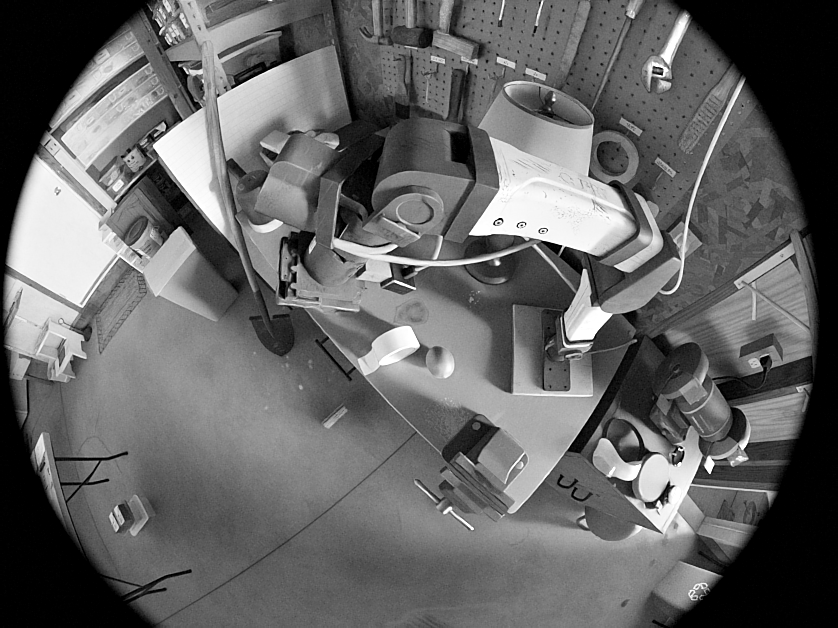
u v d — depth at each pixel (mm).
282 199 173
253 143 750
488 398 578
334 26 588
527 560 1006
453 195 157
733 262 309
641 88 262
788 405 270
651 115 285
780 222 173
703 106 176
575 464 629
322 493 1194
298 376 1435
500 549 1050
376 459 1269
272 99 675
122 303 1654
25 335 874
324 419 1342
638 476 480
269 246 748
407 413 572
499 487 399
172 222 1684
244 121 664
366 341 634
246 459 1248
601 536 838
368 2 468
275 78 621
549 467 510
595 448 550
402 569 1025
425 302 668
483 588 954
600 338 620
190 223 1945
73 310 1360
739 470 483
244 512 1121
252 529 1083
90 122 655
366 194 186
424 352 622
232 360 1469
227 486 1175
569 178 165
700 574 548
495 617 857
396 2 417
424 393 587
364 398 1389
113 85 667
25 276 760
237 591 883
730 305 404
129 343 1513
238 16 368
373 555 1060
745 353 333
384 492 1201
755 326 344
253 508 1136
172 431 1278
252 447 1277
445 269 701
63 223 954
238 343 1510
